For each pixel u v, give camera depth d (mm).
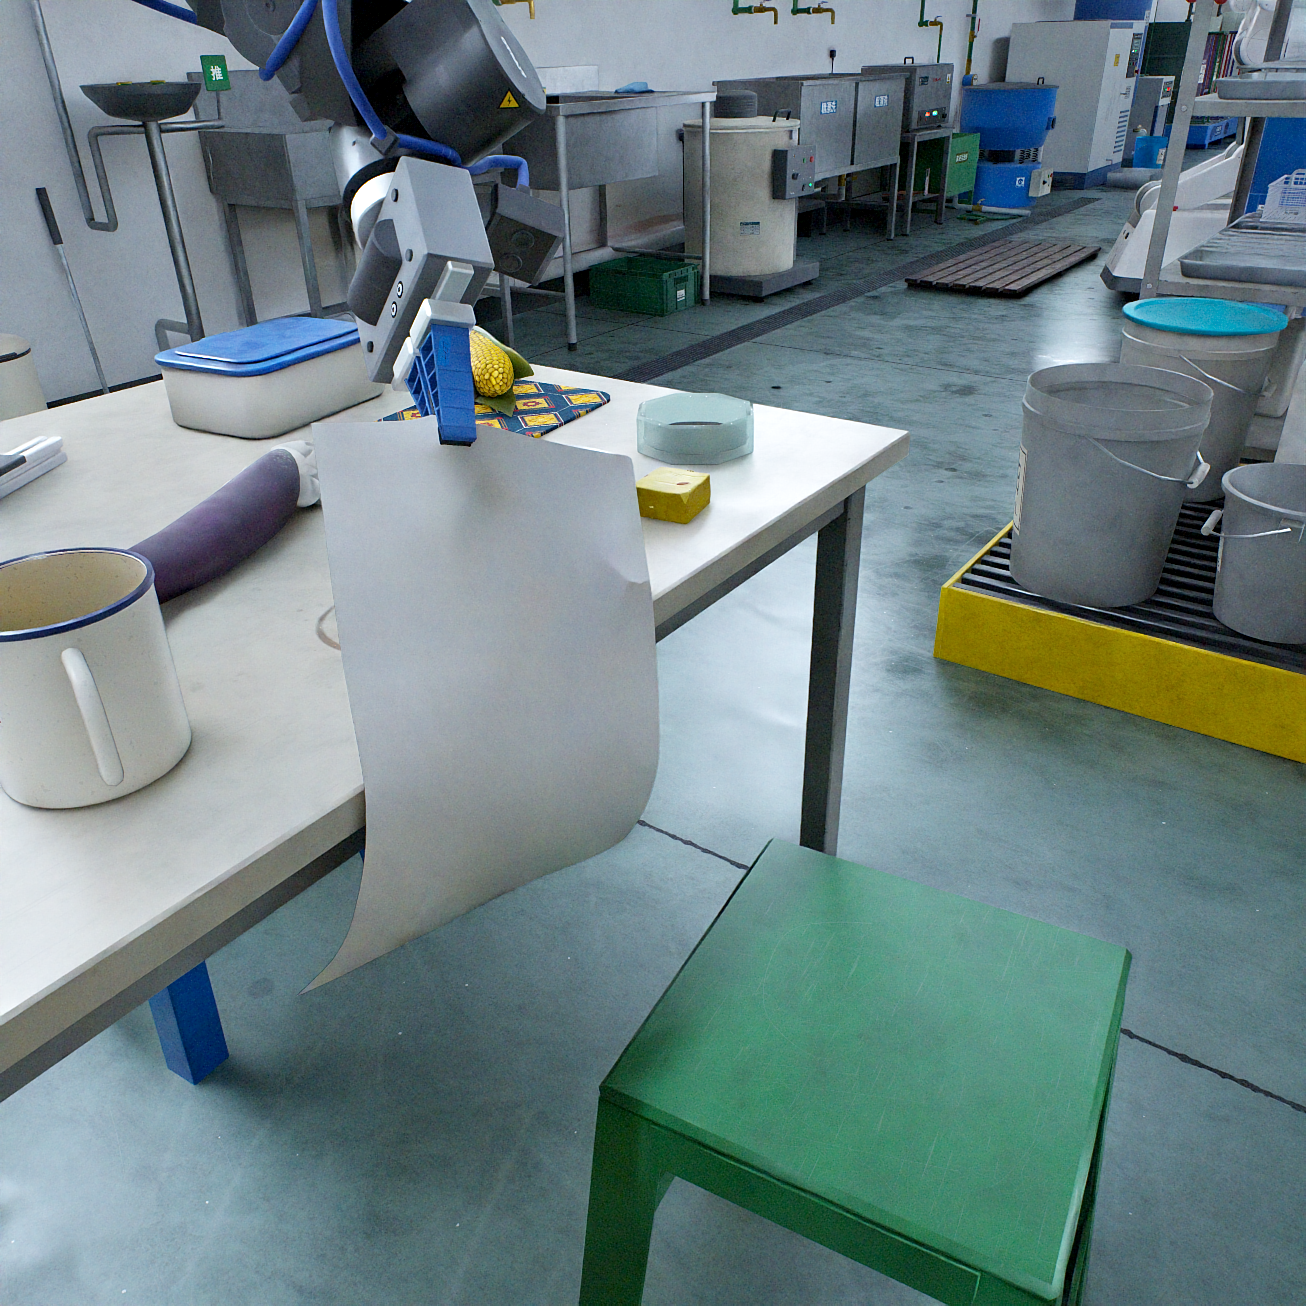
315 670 577
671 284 4649
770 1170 652
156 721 483
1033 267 5264
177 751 500
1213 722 1814
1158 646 1815
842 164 5585
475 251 524
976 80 7823
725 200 4786
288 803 476
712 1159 672
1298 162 3339
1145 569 1899
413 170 528
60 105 2996
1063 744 1816
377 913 511
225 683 567
